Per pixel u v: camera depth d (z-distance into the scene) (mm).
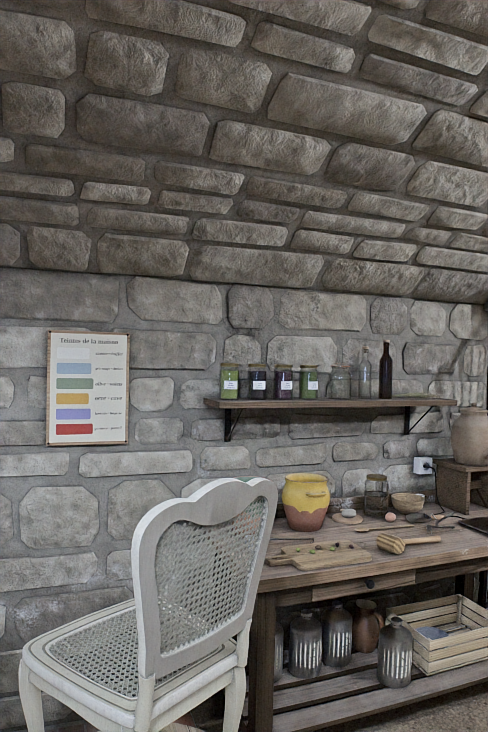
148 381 2143
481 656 2197
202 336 2223
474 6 1321
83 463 2058
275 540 2021
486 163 1914
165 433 2177
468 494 2401
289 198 1933
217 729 2055
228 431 2261
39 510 1999
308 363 2406
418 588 2680
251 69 1450
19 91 1401
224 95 1516
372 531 2150
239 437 2298
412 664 2183
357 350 2503
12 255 1898
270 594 1697
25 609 1989
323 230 2130
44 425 2005
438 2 1304
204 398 2207
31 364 1983
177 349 2184
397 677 2008
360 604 2357
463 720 2112
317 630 2091
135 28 1301
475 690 2322
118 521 2109
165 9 1250
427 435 2679
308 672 2073
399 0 1290
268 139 1684
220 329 2270
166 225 1935
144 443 2154
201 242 2054
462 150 1839
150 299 2142
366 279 2416
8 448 1973
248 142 1681
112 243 1952
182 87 1471
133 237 1956
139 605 960
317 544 1928
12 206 1731
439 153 1841
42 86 1411
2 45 1276
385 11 1329
